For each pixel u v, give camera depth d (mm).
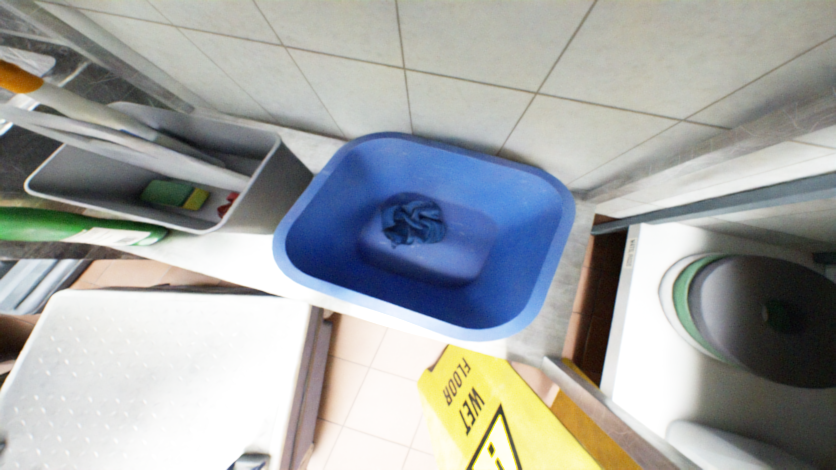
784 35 148
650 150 280
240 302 382
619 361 371
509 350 319
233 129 314
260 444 322
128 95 408
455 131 344
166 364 353
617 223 503
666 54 175
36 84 219
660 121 236
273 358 355
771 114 179
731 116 211
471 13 182
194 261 361
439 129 349
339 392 494
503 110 276
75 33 302
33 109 330
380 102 321
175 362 354
